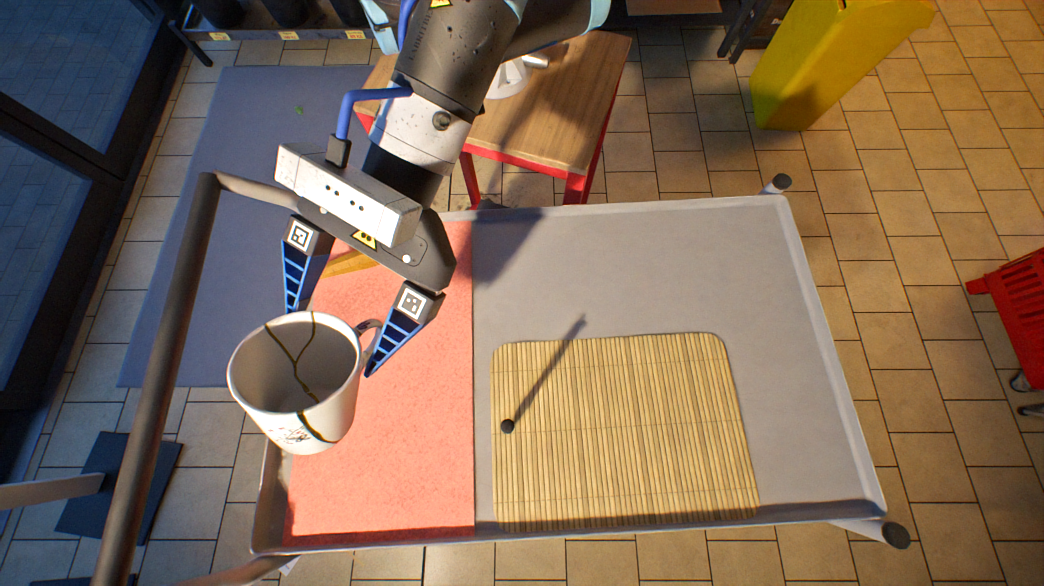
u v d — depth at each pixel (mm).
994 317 1460
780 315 577
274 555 484
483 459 517
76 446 1346
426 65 248
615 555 1221
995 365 1401
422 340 568
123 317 1499
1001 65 1868
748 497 496
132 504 390
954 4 2008
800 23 1468
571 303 587
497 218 636
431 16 242
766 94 1686
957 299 1485
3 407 1293
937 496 1265
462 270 603
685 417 529
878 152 1711
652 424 527
